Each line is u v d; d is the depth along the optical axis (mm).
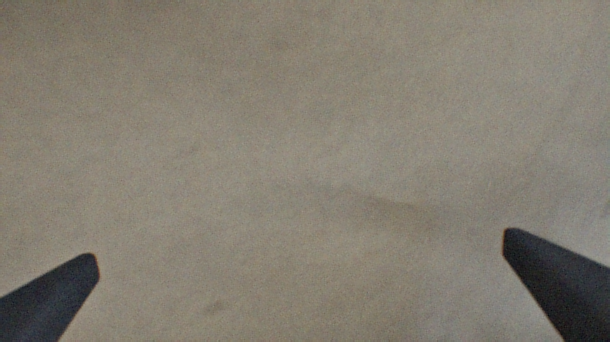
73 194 215
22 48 177
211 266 278
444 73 297
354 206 316
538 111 370
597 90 399
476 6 283
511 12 301
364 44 255
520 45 321
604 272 105
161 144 224
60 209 215
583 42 356
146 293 264
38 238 217
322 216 305
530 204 438
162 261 258
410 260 383
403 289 399
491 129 351
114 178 221
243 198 265
